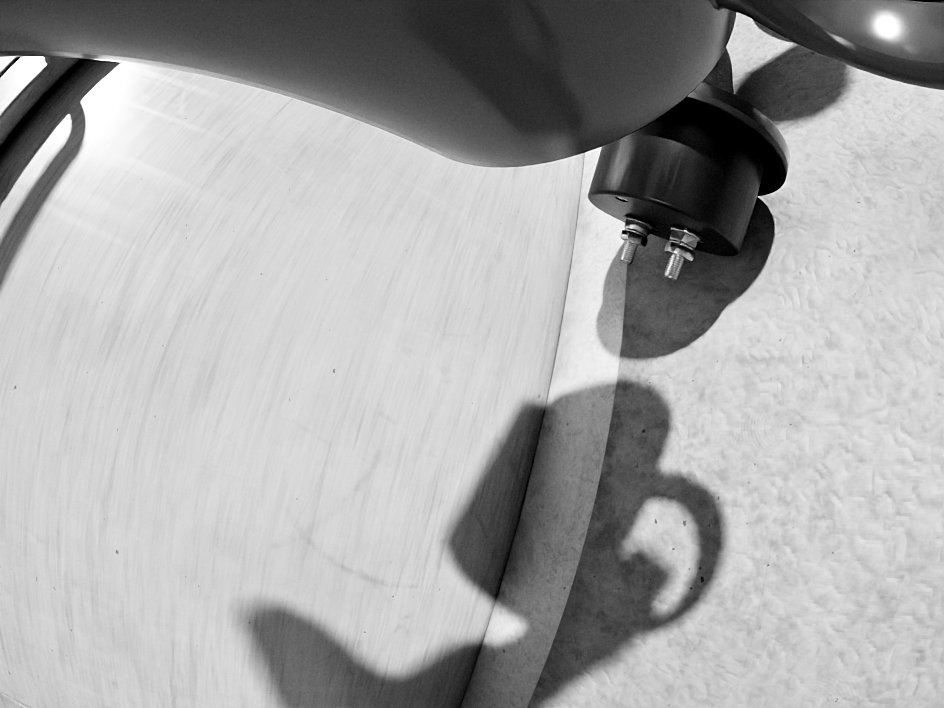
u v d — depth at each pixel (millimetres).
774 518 70
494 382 170
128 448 74
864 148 57
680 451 110
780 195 95
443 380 154
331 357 126
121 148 69
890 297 52
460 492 152
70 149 52
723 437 97
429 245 157
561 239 215
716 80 101
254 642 86
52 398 55
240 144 104
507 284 182
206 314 98
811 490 63
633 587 100
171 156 85
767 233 100
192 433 91
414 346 147
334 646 105
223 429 98
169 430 85
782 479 73
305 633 100
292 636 96
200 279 97
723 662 58
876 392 53
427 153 161
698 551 87
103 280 71
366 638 114
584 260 205
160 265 86
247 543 96
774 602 57
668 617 83
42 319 52
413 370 146
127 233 77
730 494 86
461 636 141
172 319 89
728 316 109
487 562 156
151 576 69
